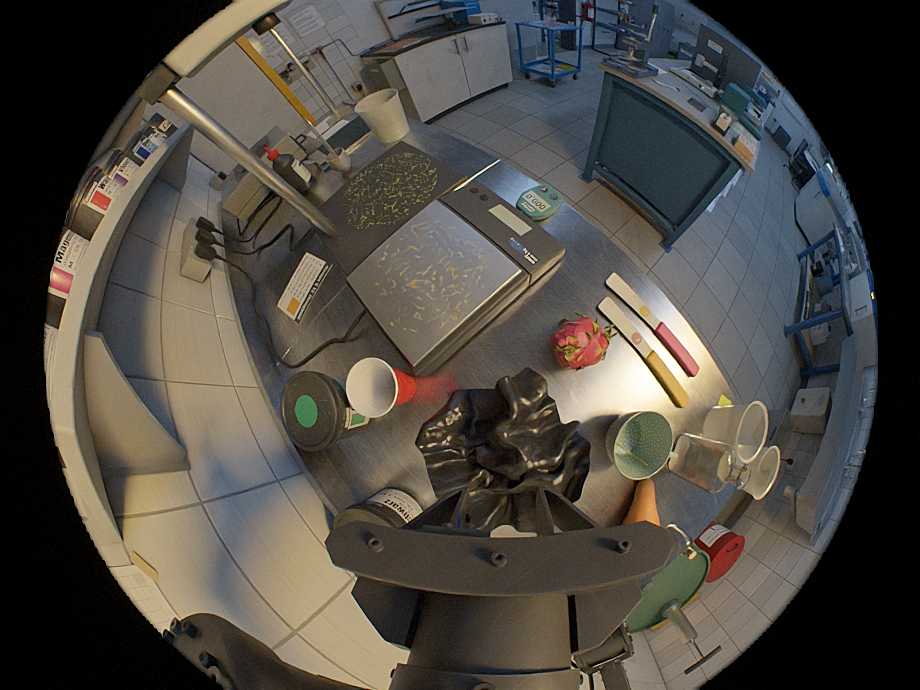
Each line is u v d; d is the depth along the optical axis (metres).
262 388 0.419
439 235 0.384
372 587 0.068
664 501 0.317
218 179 0.638
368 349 0.459
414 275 0.382
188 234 0.357
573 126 1.436
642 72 0.429
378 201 0.493
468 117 1.622
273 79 0.525
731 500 0.852
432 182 0.474
